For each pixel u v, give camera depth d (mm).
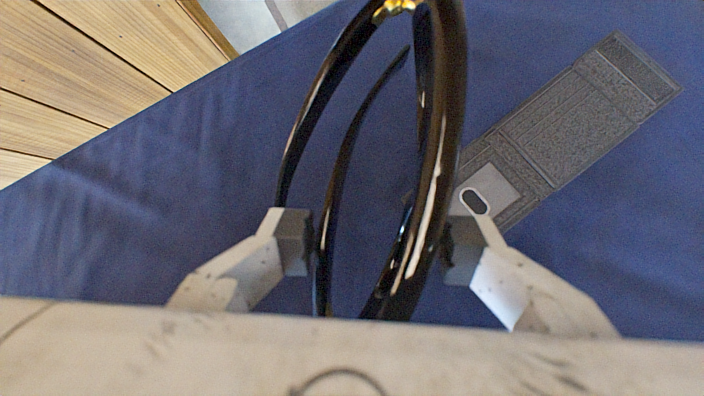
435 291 175
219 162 202
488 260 76
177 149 208
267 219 88
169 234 200
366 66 198
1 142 571
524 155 174
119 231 205
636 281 162
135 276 200
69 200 213
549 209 172
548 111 177
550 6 187
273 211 92
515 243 172
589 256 167
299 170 194
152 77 600
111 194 210
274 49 208
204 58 619
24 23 414
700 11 175
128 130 214
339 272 183
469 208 173
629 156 170
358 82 197
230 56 660
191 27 540
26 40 434
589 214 169
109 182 211
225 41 697
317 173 193
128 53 528
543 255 170
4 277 212
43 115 561
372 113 193
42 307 53
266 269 82
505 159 174
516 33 188
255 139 201
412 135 188
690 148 167
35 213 216
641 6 180
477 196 174
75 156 217
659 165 168
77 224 210
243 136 202
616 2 182
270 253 81
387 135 190
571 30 184
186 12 512
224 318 50
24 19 410
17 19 406
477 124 184
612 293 163
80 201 212
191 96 211
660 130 170
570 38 183
